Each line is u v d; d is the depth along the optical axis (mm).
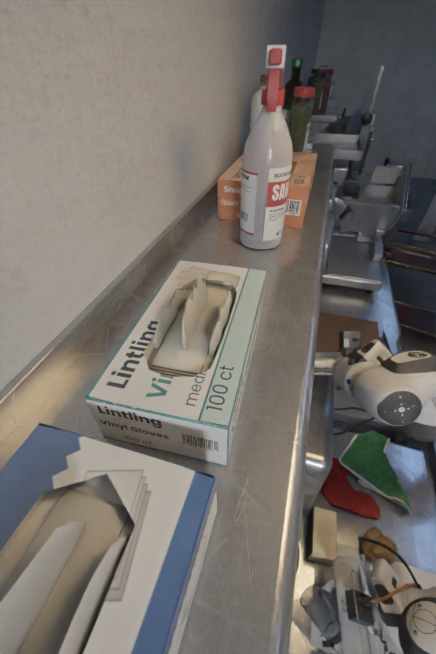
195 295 314
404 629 449
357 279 1578
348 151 2116
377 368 606
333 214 1633
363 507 854
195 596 214
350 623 594
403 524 833
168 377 275
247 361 317
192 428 250
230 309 359
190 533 180
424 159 3495
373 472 923
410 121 3320
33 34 264
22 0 250
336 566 673
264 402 333
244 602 211
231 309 361
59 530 167
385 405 536
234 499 260
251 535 241
